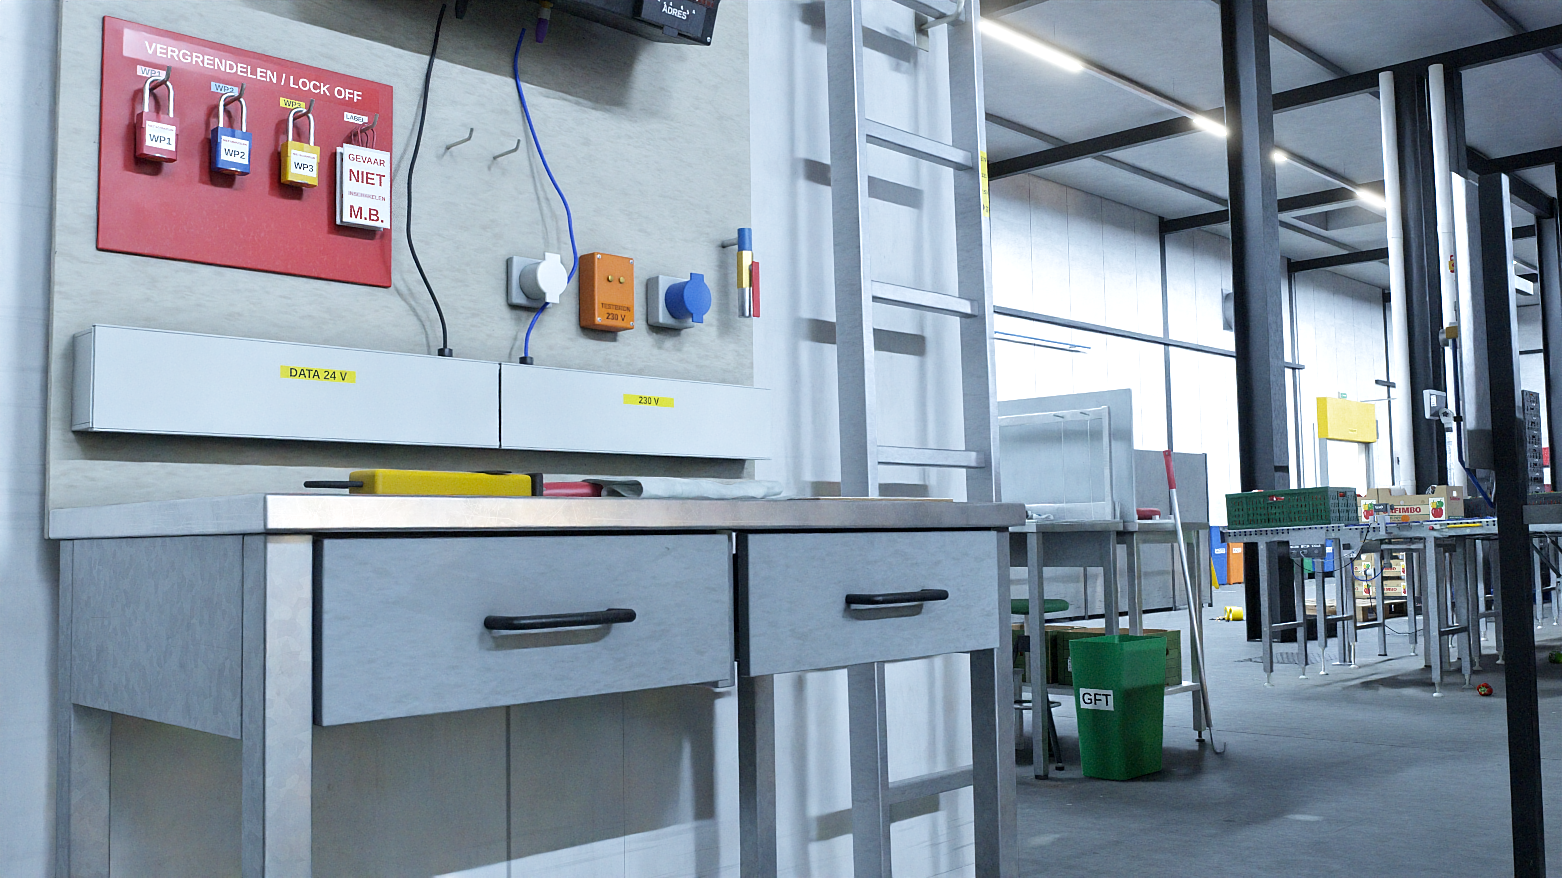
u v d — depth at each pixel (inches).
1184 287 883.99
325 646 41.08
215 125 58.57
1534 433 594.77
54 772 55.17
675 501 51.07
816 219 91.03
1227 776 186.35
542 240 71.07
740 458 77.34
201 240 57.82
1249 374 421.98
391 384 61.69
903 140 90.11
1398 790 173.52
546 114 71.77
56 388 53.48
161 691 45.41
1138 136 661.65
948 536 63.64
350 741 64.65
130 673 47.39
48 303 56.16
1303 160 737.05
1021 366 742.39
